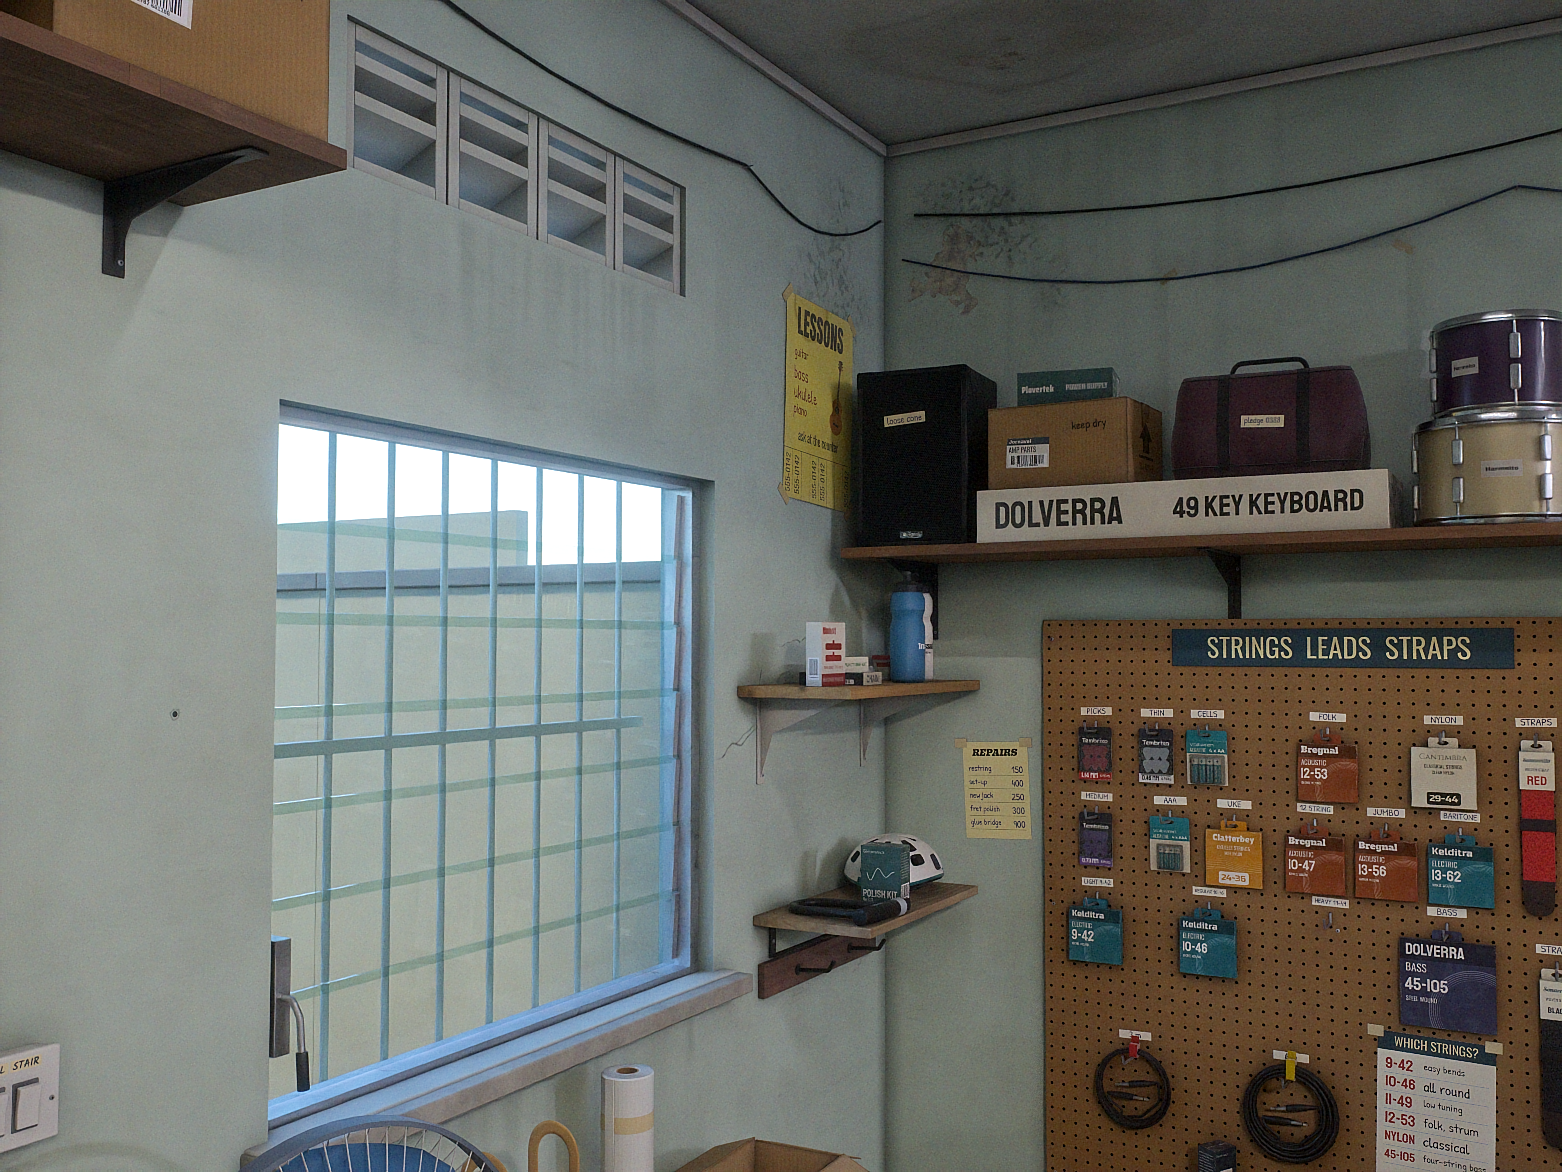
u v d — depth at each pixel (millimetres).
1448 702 2612
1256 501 2538
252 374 1685
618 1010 2282
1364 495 2450
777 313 2806
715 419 2595
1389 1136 2634
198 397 1618
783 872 2784
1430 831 2620
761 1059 2696
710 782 2570
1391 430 2698
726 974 2534
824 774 2944
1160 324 2925
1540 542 2465
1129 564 2939
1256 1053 2758
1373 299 2723
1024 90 2917
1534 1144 2518
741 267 2687
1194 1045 2817
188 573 1602
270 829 1695
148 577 1556
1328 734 2703
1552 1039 2495
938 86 2896
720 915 2577
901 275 3224
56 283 1468
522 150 2161
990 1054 3051
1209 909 2801
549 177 2255
